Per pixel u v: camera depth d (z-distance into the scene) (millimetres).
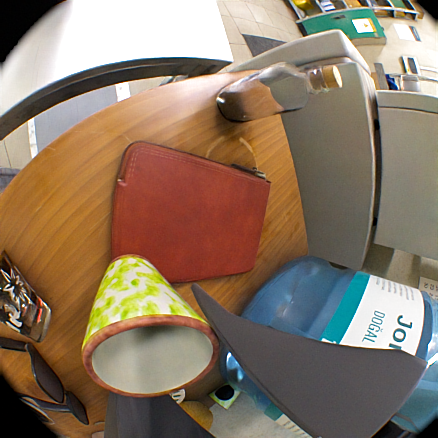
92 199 88
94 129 78
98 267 97
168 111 109
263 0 812
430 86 715
